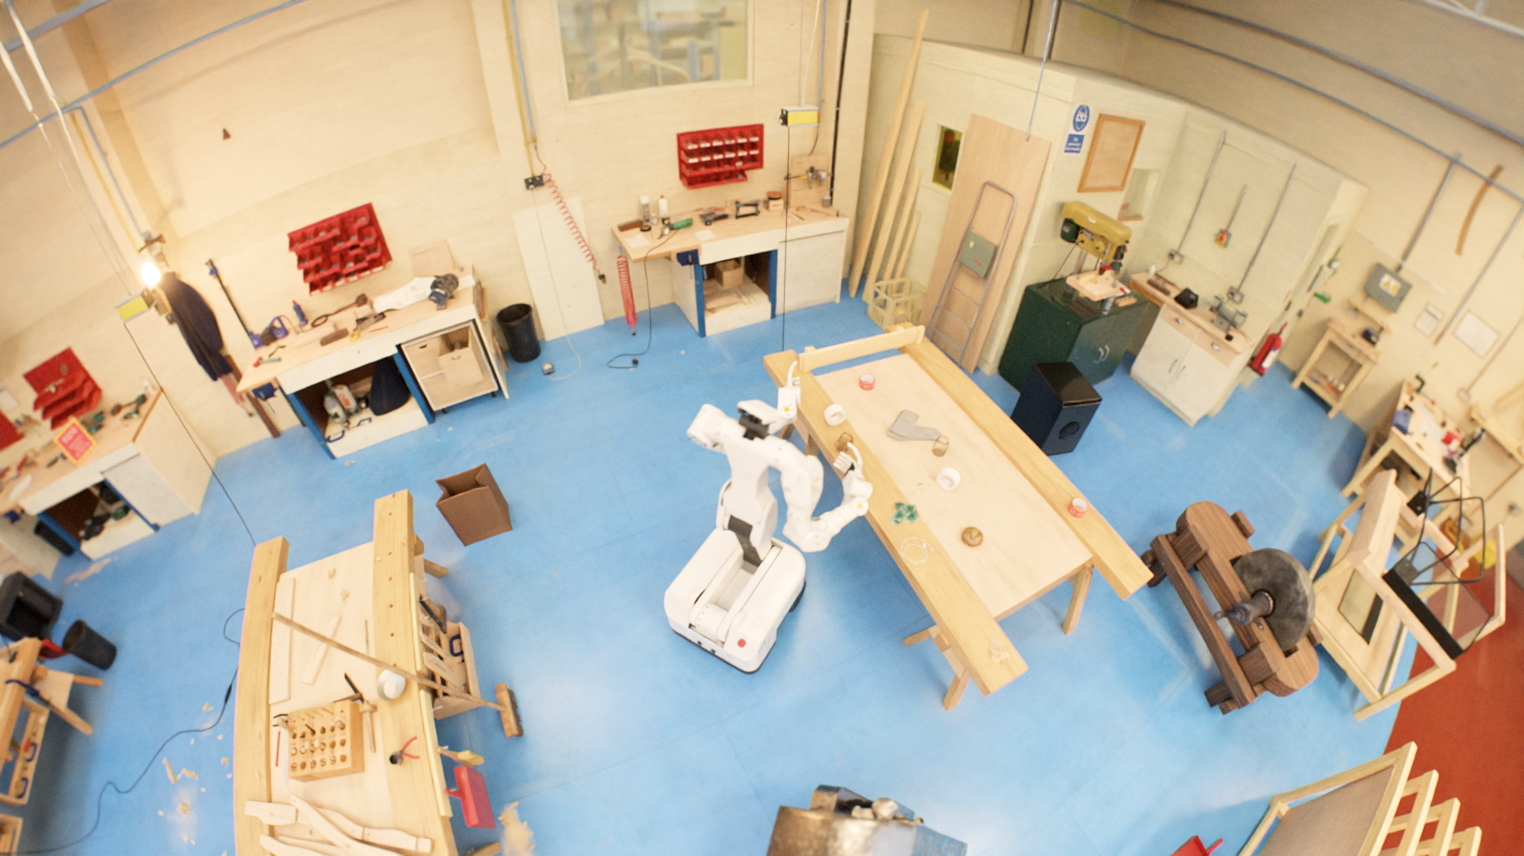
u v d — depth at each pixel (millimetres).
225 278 2585
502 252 3740
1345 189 2363
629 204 4005
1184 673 2303
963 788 2011
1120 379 4214
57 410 1943
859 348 3140
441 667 1875
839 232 4338
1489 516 2456
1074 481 3346
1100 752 2061
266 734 1390
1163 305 3673
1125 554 2161
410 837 1230
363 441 3392
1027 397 3500
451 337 3562
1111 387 4122
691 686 2382
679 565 2875
